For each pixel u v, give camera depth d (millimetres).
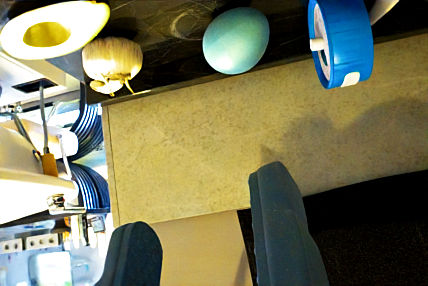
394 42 459
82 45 346
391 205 400
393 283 370
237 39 364
